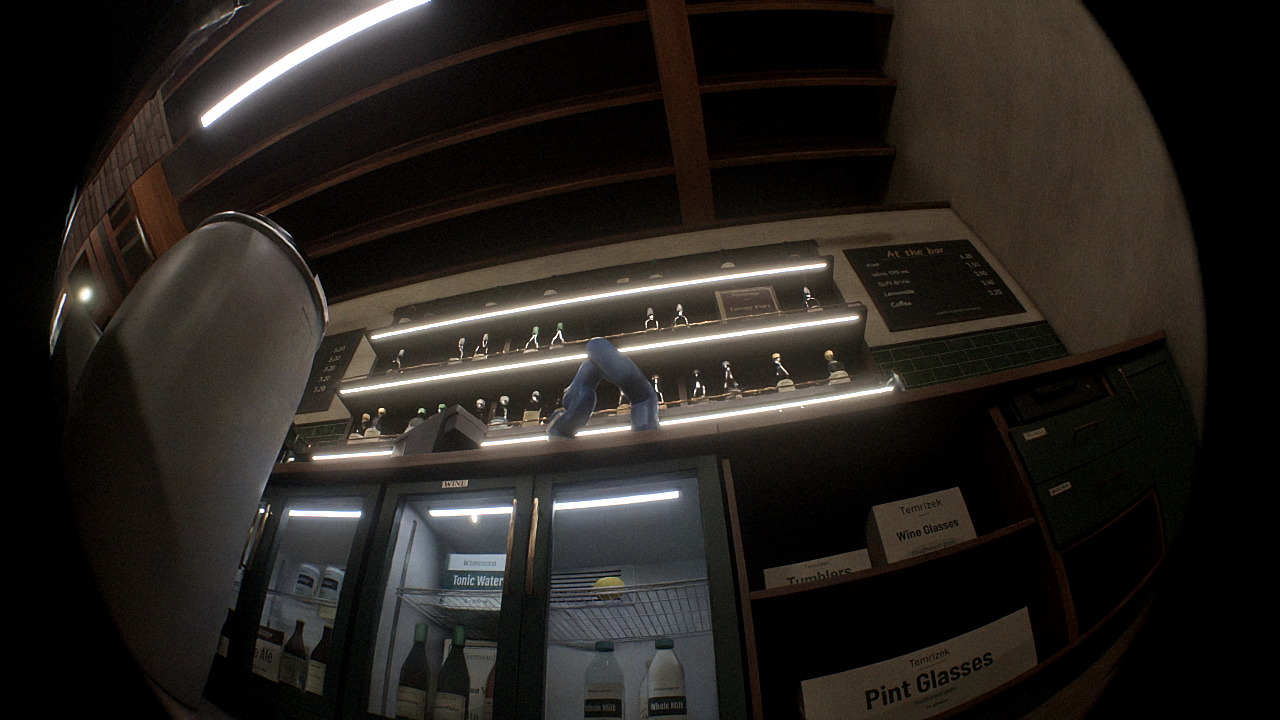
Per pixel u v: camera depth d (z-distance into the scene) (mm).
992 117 2033
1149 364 988
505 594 978
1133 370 1006
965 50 2018
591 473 1223
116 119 314
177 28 274
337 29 1790
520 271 3073
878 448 1257
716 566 994
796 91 3513
